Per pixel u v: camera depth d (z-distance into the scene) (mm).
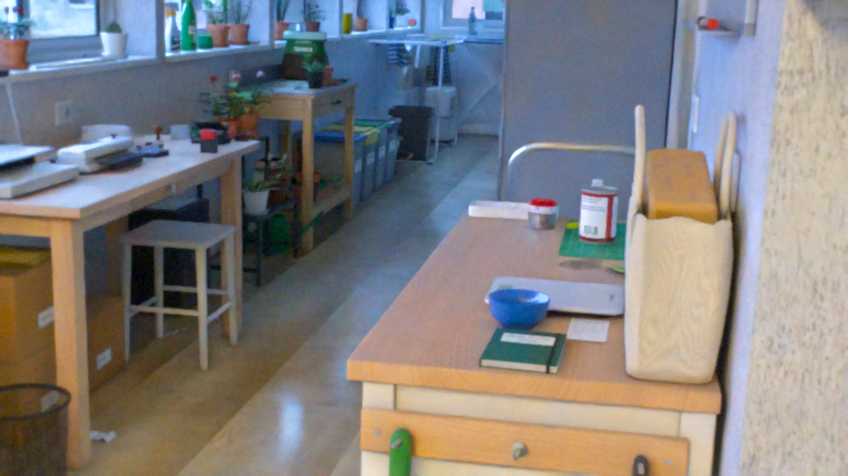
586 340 1625
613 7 4072
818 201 1219
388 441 1523
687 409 1439
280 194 5249
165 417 3402
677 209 1418
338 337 4246
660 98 4109
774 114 1209
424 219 6534
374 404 1534
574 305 1749
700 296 1413
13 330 3059
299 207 5705
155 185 3229
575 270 2051
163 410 3458
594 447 1471
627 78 4116
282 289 4903
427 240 5977
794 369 1263
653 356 1449
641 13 4058
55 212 2804
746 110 1488
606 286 1871
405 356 1533
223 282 4156
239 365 3894
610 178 4204
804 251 1233
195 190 5235
